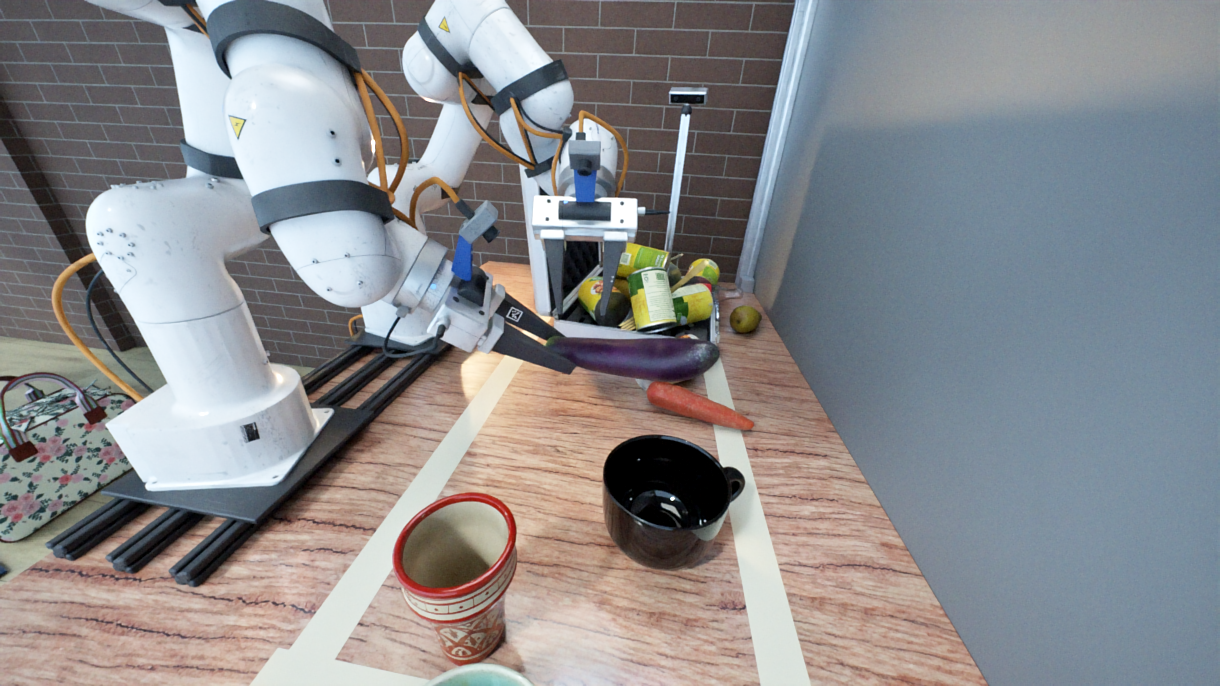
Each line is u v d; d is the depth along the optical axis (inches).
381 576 14.17
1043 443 11.27
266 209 10.74
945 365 15.28
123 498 15.45
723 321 36.71
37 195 66.08
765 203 41.54
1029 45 13.08
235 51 10.72
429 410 22.83
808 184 31.55
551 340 18.66
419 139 55.50
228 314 14.85
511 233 59.79
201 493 15.68
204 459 15.40
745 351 31.47
